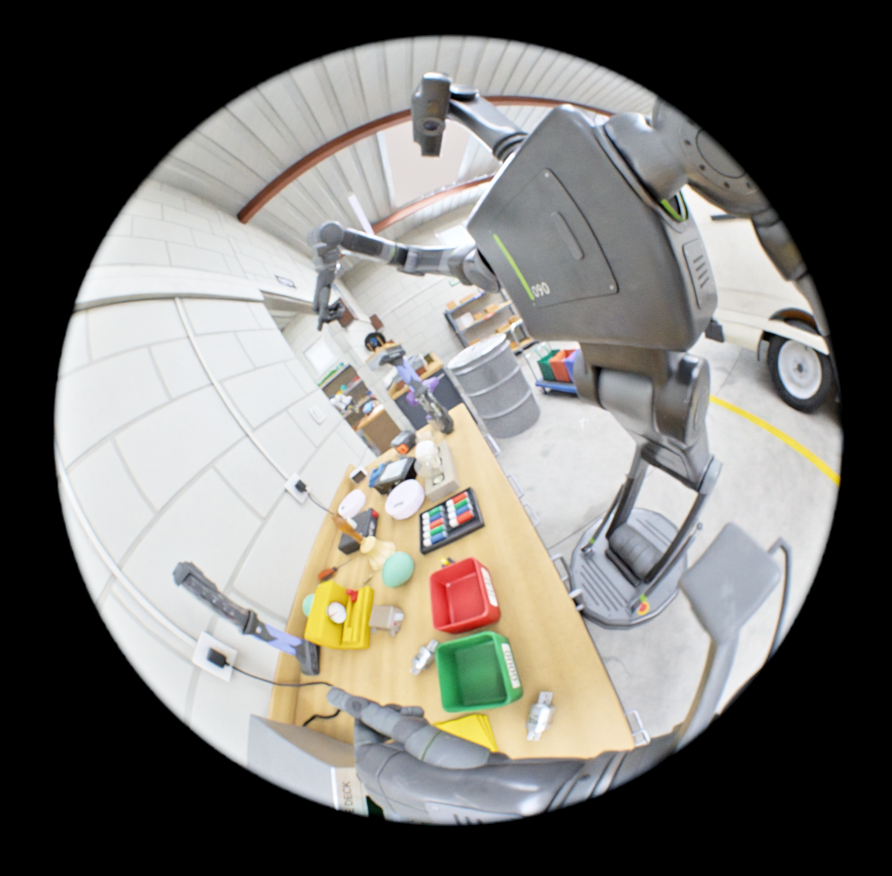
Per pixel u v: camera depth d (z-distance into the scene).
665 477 0.878
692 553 0.499
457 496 0.492
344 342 2.002
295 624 0.320
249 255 0.810
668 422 0.201
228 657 0.119
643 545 0.510
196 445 0.335
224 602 0.180
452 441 0.739
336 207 1.538
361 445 1.240
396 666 0.217
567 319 0.237
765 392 0.431
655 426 0.232
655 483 0.905
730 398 0.726
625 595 0.486
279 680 0.165
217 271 0.513
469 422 0.780
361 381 4.327
